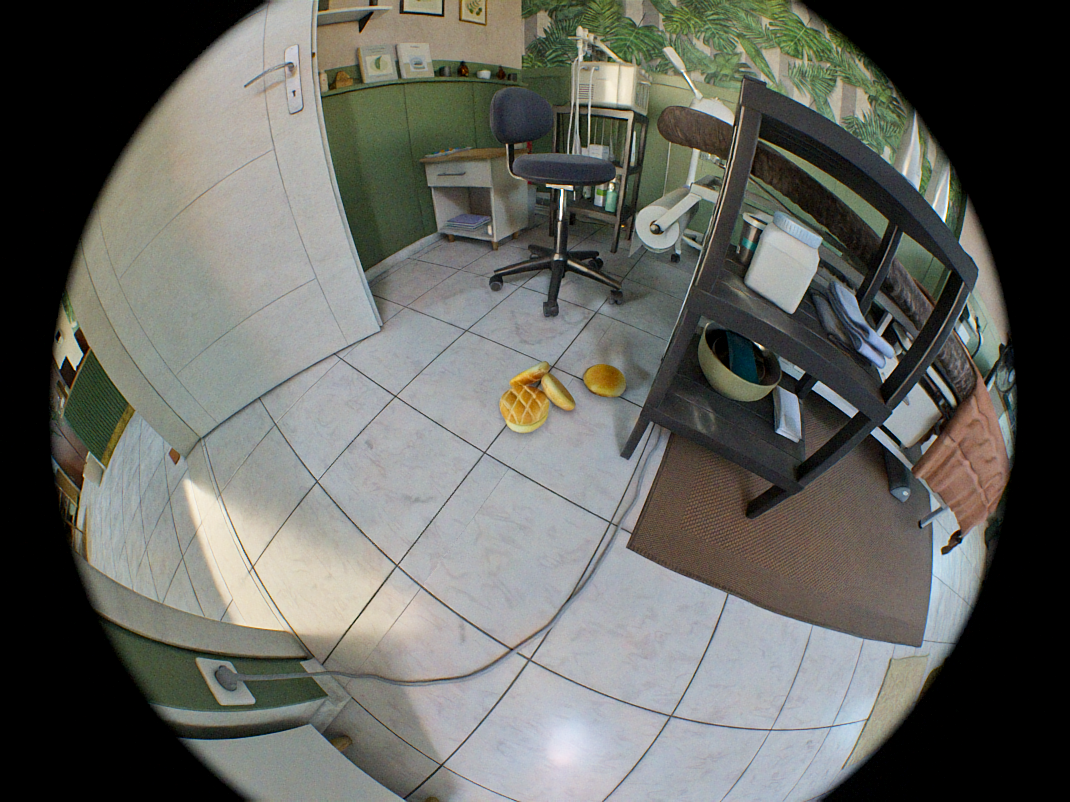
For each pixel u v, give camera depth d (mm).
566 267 1052
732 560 519
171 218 226
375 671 387
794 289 287
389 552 550
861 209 701
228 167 284
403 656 418
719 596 480
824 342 286
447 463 684
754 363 499
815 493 587
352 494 625
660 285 1186
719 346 573
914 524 408
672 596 494
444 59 794
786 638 378
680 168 1348
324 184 524
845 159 99
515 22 798
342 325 869
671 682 379
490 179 1020
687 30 510
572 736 324
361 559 534
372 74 579
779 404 512
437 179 1116
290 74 198
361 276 820
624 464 683
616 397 803
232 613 370
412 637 445
